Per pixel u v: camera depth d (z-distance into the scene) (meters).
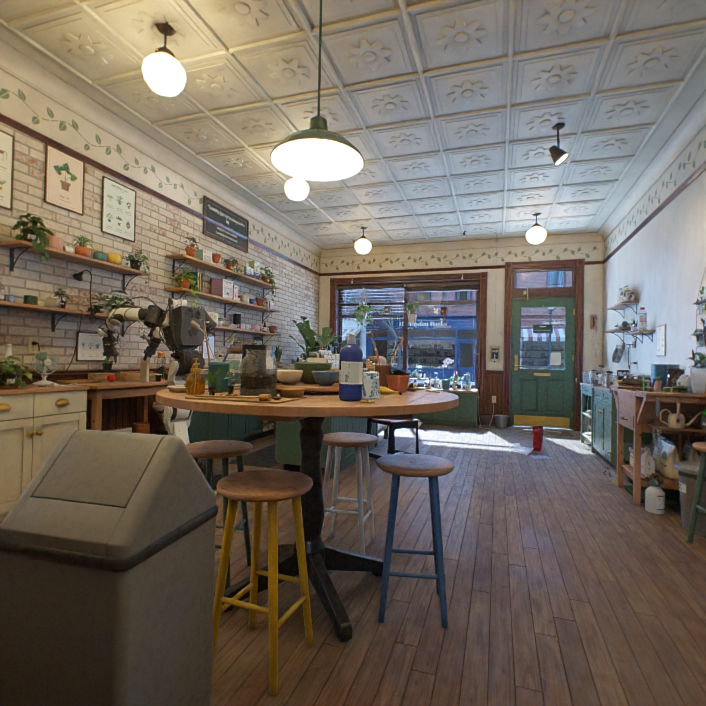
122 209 3.968
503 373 7.257
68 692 0.933
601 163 4.458
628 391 3.501
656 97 3.342
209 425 4.623
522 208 5.808
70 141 3.488
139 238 4.169
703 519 2.719
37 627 0.956
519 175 4.782
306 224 6.682
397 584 2.059
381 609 1.756
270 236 6.553
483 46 2.842
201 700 1.193
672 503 3.294
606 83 3.194
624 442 3.916
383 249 7.926
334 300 8.218
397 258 7.876
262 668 1.481
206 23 2.699
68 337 3.497
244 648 1.582
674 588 2.074
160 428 4.328
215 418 4.733
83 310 3.619
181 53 2.971
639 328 4.670
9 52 2.975
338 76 3.185
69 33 2.803
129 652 0.927
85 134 3.613
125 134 3.964
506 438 6.099
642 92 3.290
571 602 1.933
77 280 3.565
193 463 1.138
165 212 4.487
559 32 2.699
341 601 1.902
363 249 6.678
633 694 1.400
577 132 3.870
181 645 1.102
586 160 4.407
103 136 3.777
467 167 4.597
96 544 0.923
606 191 5.181
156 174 4.365
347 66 3.062
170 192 4.554
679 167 4.013
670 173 4.224
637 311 5.159
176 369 3.325
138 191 4.149
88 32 2.791
